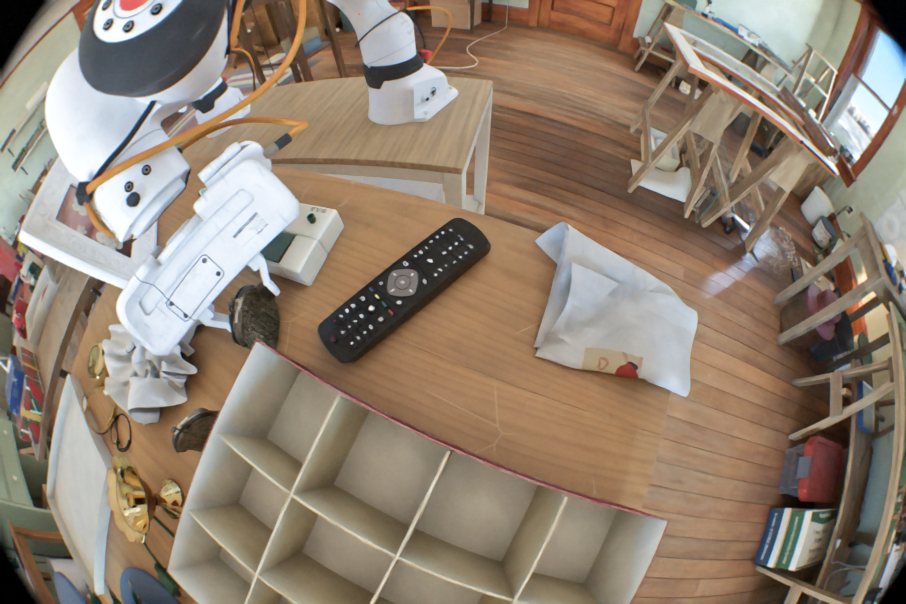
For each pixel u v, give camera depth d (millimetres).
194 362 281
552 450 248
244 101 177
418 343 289
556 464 242
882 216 583
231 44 145
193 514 152
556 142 1462
